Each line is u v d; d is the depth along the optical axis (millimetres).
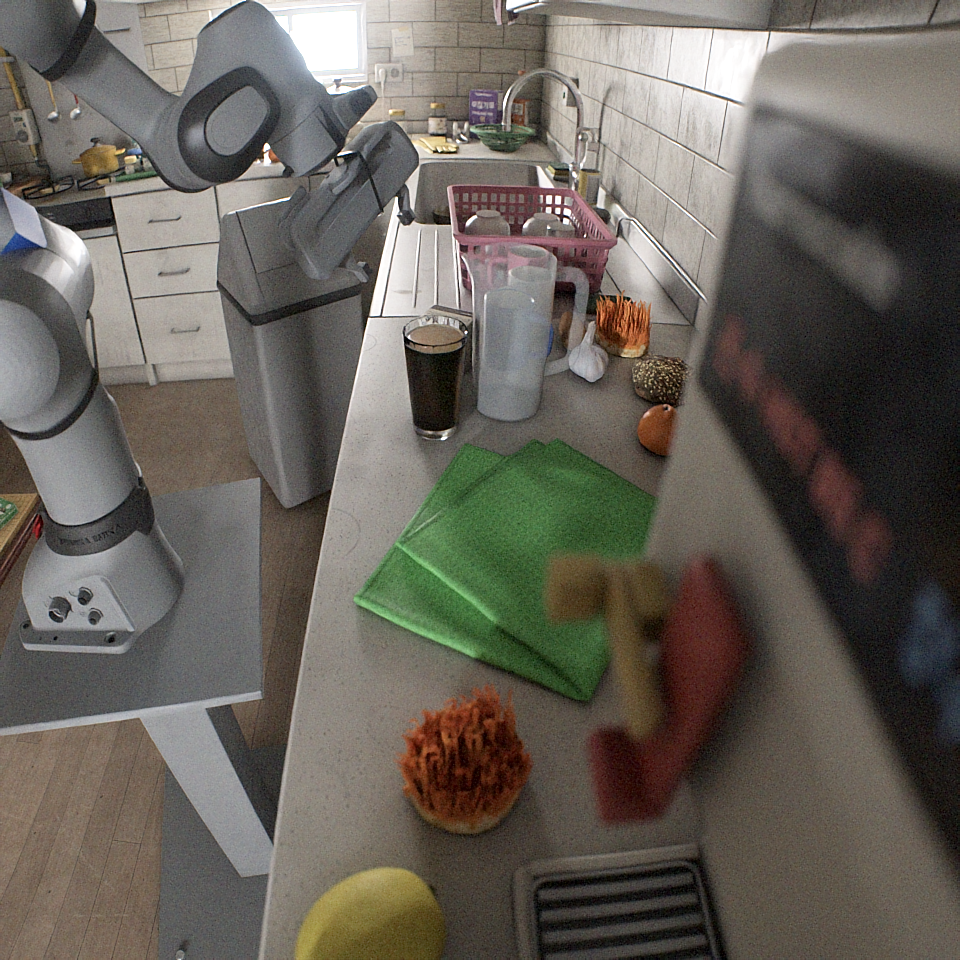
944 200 59
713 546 136
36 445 476
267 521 1903
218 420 2330
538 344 912
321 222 643
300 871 365
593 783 155
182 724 770
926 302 63
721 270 122
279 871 363
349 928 280
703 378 134
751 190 105
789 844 96
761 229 103
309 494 1950
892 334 70
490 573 544
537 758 431
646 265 1213
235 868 1112
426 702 465
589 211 1161
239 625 646
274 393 1686
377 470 677
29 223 437
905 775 67
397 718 454
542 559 564
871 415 75
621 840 384
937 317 61
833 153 79
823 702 90
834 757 85
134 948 982
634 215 1302
